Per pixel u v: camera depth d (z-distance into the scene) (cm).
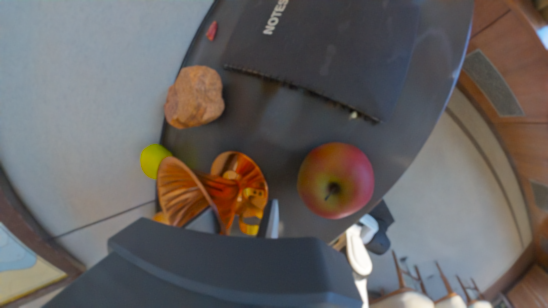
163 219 25.2
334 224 13.5
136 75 14.2
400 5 6.7
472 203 42.8
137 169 22.8
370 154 11.4
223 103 15.9
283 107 14.4
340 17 9.6
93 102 10.0
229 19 15.8
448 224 53.5
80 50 5.3
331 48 10.6
